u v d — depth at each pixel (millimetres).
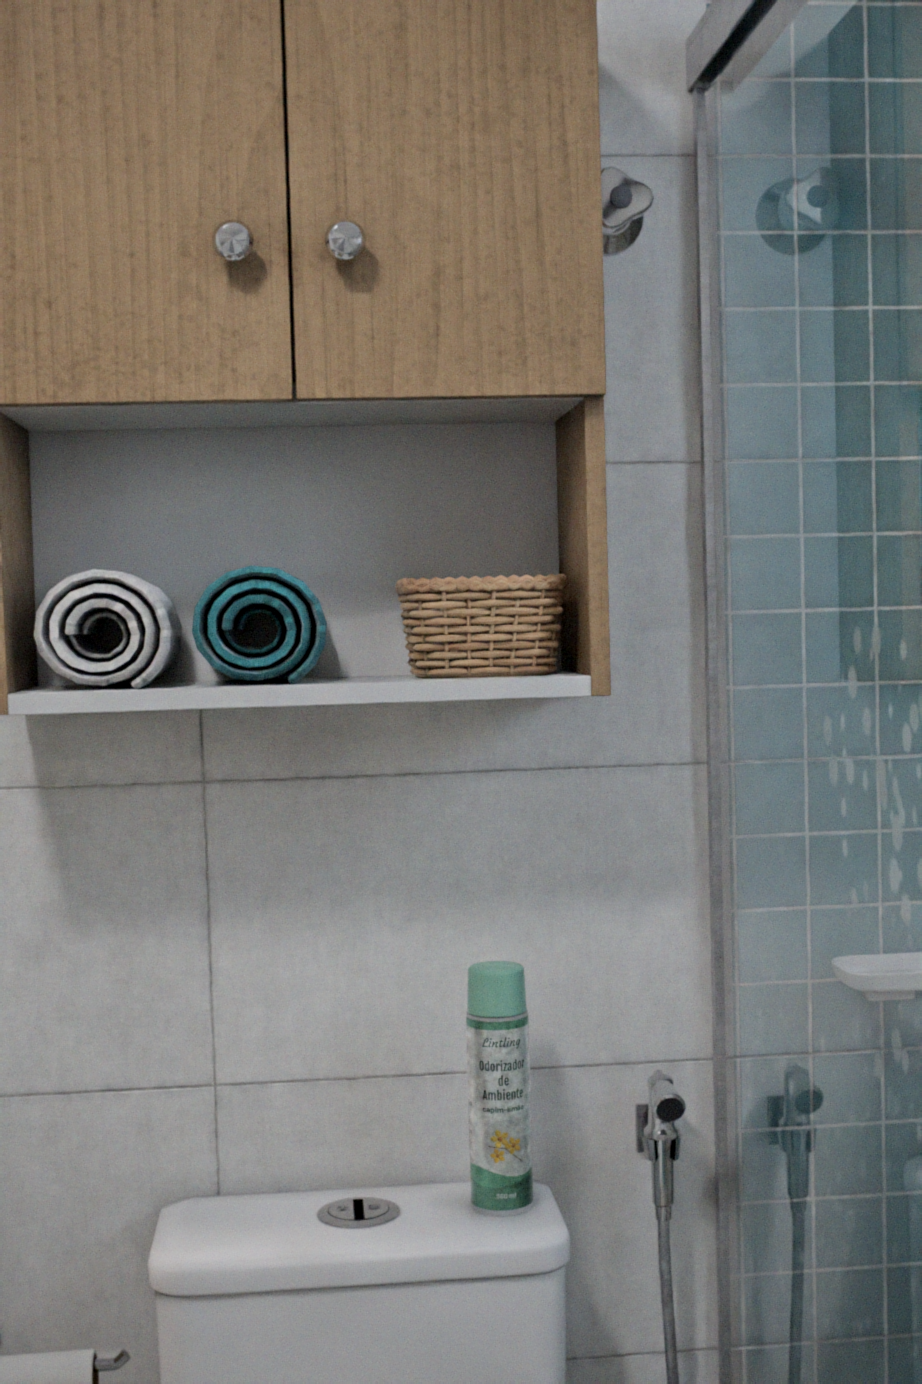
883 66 1661
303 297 1419
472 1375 1494
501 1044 1539
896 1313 1721
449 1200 1593
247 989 1642
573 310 1441
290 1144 1653
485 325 1435
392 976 1655
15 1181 1629
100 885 1624
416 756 1648
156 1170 1642
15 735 1610
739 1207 1700
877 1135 1710
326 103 1413
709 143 1632
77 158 1396
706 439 1645
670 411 1656
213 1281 1462
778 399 1666
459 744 1651
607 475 1653
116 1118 1636
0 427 1436
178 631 1547
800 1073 1700
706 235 1635
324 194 1417
